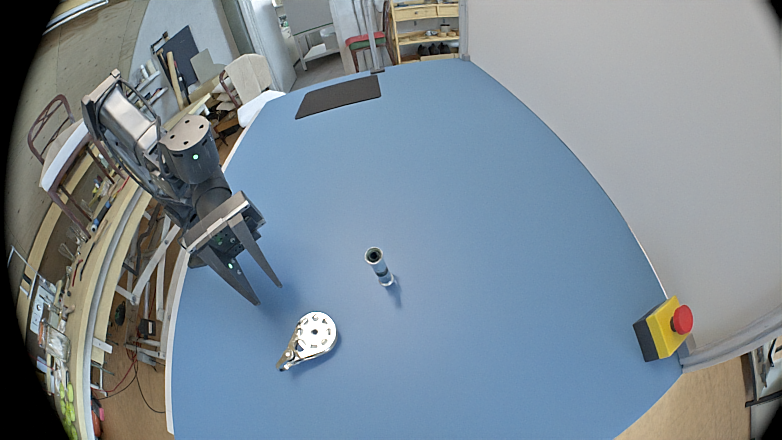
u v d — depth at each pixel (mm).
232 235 226
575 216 349
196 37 1486
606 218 338
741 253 84
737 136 76
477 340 257
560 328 247
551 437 162
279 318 289
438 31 2393
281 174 490
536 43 437
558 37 358
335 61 3599
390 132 538
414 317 283
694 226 173
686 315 142
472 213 374
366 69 2639
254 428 181
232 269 224
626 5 166
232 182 504
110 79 99
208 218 202
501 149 468
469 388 221
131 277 779
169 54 1357
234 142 2203
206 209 209
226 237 214
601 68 287
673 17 100
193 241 187
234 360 243
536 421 181
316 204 419
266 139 611
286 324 283
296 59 3928
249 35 1815
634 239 303
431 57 2376
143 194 625
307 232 381
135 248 876
